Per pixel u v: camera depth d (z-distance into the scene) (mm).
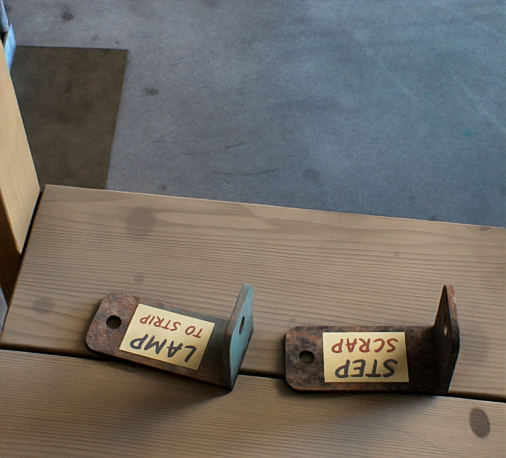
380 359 830
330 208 1997
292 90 2167
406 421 807
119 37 2255
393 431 803
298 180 2035
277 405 815
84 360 838
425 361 830
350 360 830
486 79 2183
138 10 2302
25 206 899
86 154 2066
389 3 2311
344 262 890
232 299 870
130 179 2038
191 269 886
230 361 786
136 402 817
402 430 803
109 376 830
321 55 2223
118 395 821
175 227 911
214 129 2109
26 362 837
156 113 2133
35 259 893
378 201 2006
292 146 2083
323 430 803
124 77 2190
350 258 892
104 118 2118
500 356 839
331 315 861
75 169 2045
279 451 794
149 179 2038
